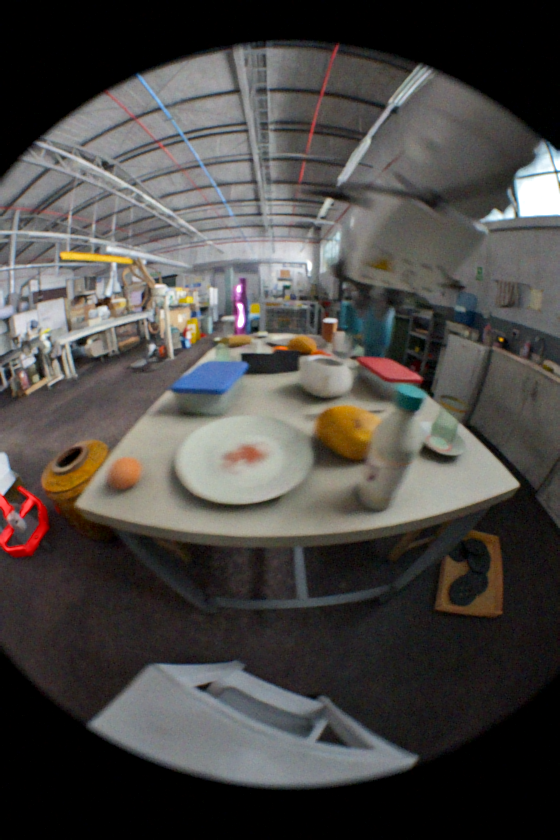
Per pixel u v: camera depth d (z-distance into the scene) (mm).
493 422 1430
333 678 376
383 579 730
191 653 422
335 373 489
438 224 86
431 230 93
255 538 222
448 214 71
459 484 277
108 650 303
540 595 359
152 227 7591
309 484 292
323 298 10700
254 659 444
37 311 3320
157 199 5012
